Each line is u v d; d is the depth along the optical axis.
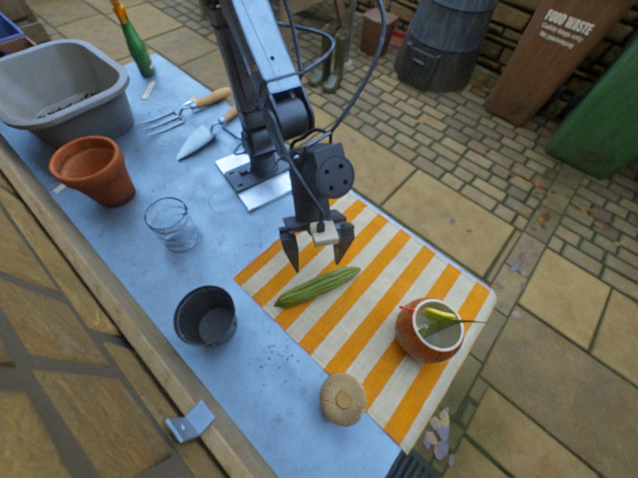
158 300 0.554
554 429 1.206
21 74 0.748
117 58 2.457
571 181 1.973
